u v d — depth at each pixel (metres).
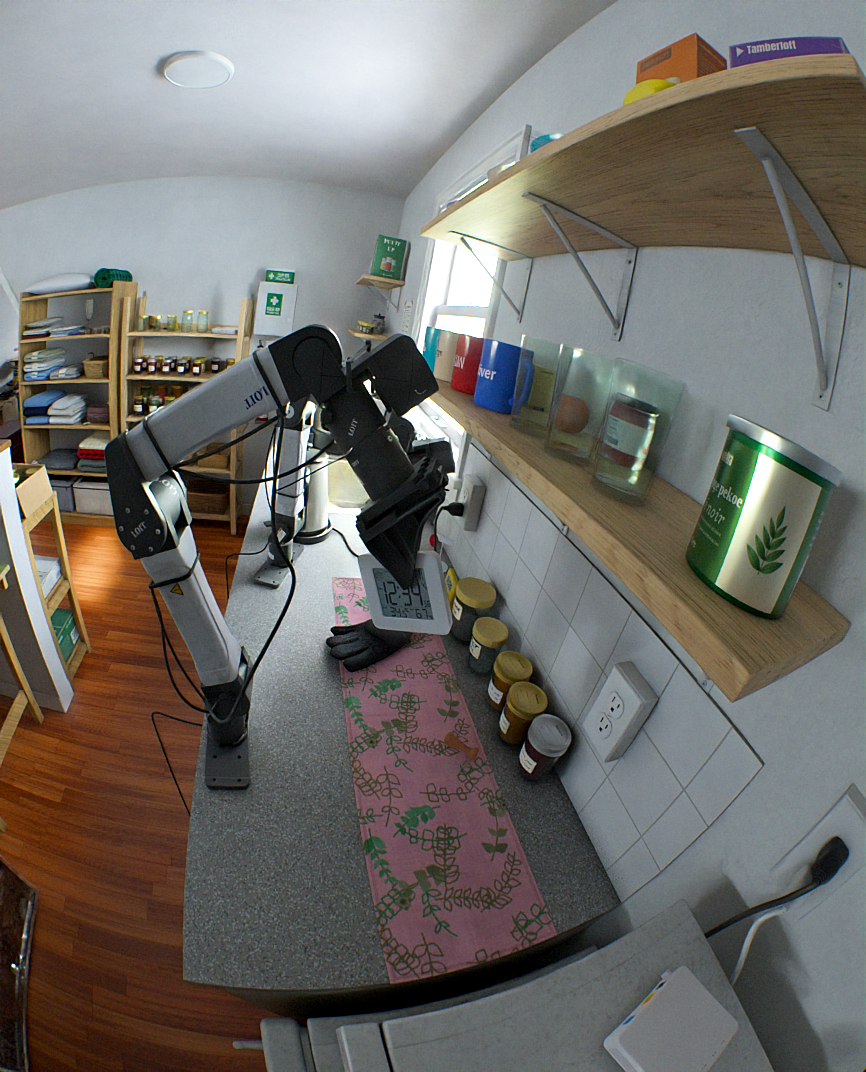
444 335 0.790
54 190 1.505
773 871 0.211
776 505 0.182
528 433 0.513
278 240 2.351
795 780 0.246
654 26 0.323
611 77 0.476
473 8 0.541
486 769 0.631
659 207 0.344
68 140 0.938
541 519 0.771
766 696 0.308
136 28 0.423
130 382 2.400
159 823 1.048
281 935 0.337
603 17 0.431
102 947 0.564
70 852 0.775
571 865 0.482
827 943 0.115
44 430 2.258
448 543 1.149
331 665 0.777
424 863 0.469
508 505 0.902
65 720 1.199
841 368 0.233
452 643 0.910
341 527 1.274
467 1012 0.184
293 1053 0.228
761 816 0.272
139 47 0.523
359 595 0.993
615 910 0.431
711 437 0.411
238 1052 0.470
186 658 1.762
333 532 1.236
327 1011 0.544
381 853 0.472
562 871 0.473
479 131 1.145
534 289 0.825
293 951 0.323
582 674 0.614
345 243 2.476
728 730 0.341
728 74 0.109
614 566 0.258
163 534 0.382
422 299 1.738
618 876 0.442
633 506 0.338
